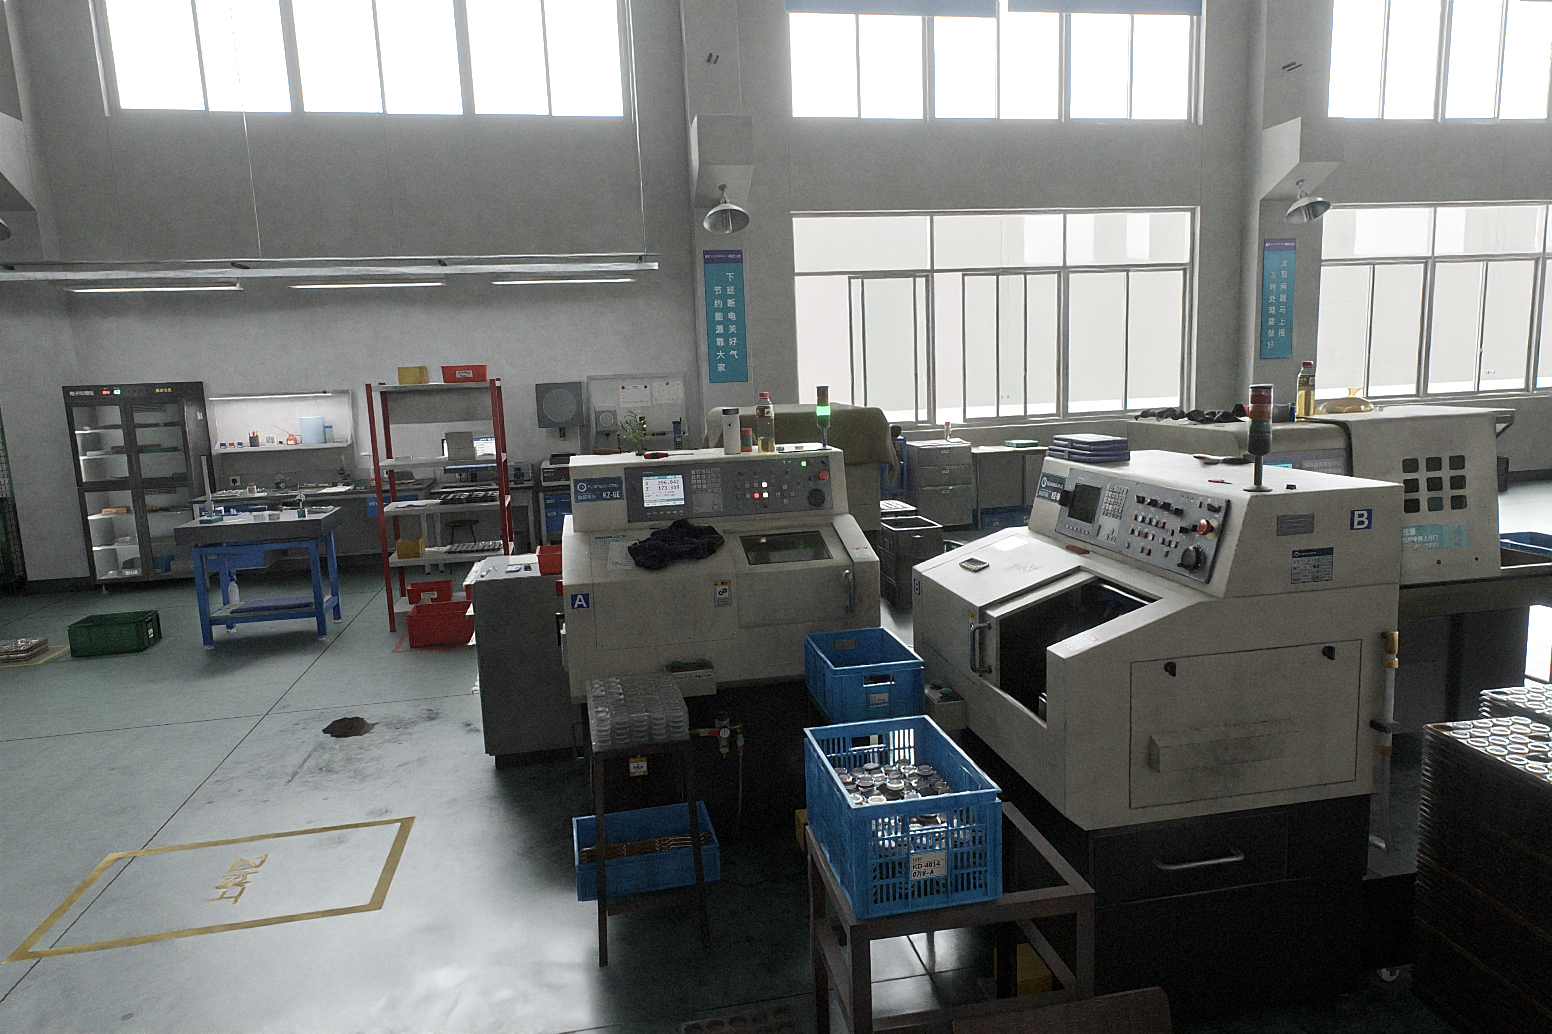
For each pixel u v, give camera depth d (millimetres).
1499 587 4048
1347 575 2459
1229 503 2442
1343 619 2474
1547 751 2438
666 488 3817
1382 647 2508
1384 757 2520
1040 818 2725
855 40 9849
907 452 10160
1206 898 2547
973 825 2056
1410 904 2730
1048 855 2273
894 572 7024
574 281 8655
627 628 3419
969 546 3424
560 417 9115
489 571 4506
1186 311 10947
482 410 7378
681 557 3508
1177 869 2460
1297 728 2457
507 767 4503
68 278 7808
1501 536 4563
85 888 3594
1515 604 4183
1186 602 2408
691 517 3822
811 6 9628
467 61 9191
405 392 7257
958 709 2994
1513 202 11515
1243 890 2565
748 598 3503
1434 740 2611
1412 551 3881
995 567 3124
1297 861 2585
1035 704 2940
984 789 2116
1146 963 2539
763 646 3523
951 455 9912
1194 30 10511
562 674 4483
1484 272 11592
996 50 10126
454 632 6603
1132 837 2480
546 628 4440
